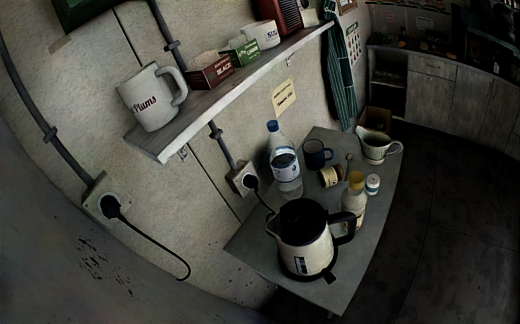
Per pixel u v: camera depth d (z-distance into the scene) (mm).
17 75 152
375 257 1184
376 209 602
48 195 197
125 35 306
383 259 1148
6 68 127
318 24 535
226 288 788
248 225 731
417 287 894
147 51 352
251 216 754
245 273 871
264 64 372
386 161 711
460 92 1108
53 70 218
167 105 306
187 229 559
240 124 619
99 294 139
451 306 651
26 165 172
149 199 449
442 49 1148
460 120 1258
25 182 146
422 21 1272
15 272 54
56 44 203
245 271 866
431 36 1211
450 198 1167
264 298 1149
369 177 628
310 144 810
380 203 610
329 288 491
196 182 547
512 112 677
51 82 222
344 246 563
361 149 796
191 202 550
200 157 537
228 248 688
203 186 569
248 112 631
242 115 615
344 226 556
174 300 310
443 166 1378
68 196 295
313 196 727
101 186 313
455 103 1213
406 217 1272
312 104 945
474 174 1147
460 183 1188
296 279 526
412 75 1402
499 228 715
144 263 386
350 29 1198
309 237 406
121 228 402
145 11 312
